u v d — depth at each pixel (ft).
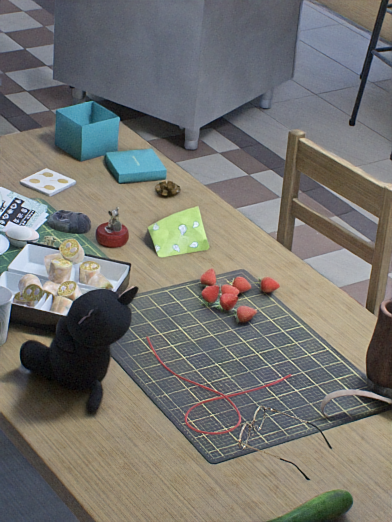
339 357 10.425
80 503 8.863
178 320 10.681
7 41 21.560
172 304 10.863
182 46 18.043
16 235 11.327
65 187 12.307
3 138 13.048
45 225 11.735
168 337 10.477
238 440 9.303
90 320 9.373
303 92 20.796
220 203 12.306
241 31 18.582
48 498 12.747
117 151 12.791
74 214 11.673
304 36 22.641
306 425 9.697
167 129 19.391
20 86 20.228
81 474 9.092
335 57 22.002
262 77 19.437
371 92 20.972
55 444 9.330
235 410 9.780
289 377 10.162
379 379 9.907
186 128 18.771
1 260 11.215
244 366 10.236
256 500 9.006
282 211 13.489
